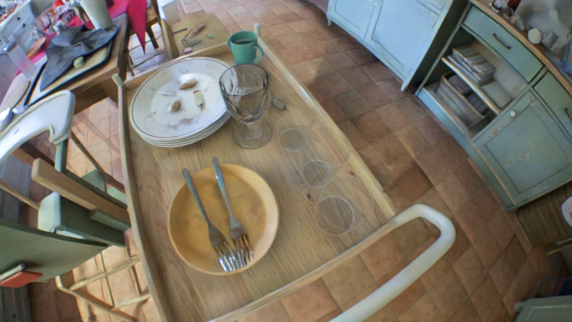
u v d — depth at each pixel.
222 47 0.552
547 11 0.649
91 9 0.556
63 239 0.299
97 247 0.406
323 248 0.345
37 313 0.674
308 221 0.365
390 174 1.255
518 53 0.751
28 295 0.705
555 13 0.607
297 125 0.457
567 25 0.572
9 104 0.458
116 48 0.583
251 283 0.314
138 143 0.420
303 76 1.606
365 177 0.388
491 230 1.099
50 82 0.493
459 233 1.088
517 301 0.859
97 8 0.571
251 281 0.315
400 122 1.450
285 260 0.333
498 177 1.161
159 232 0.339
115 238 0.469
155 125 0.402
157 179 0.384
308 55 1.741
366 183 0.393
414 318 0.876
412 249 1.047
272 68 0.541
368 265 1.007
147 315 0.823
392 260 1.020
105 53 0.563
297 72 1.626
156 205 0.361
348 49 1.828
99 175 0.566
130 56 1.585
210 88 0.459
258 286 0.312
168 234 0.339
